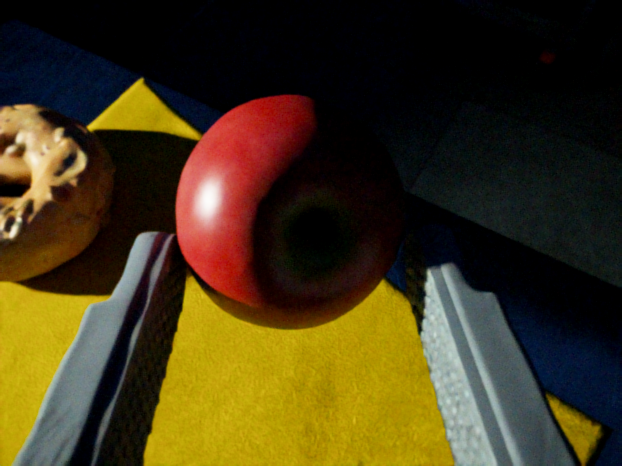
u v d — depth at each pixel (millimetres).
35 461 94
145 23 1650
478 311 124
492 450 95
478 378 108
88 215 234
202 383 213
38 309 231
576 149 1350
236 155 132
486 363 110
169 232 249
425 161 1344
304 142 132
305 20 1636
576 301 227
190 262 144
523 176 1312
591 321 222
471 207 1270
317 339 220
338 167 134
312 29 1614
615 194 1277
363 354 216
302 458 198
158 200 259
